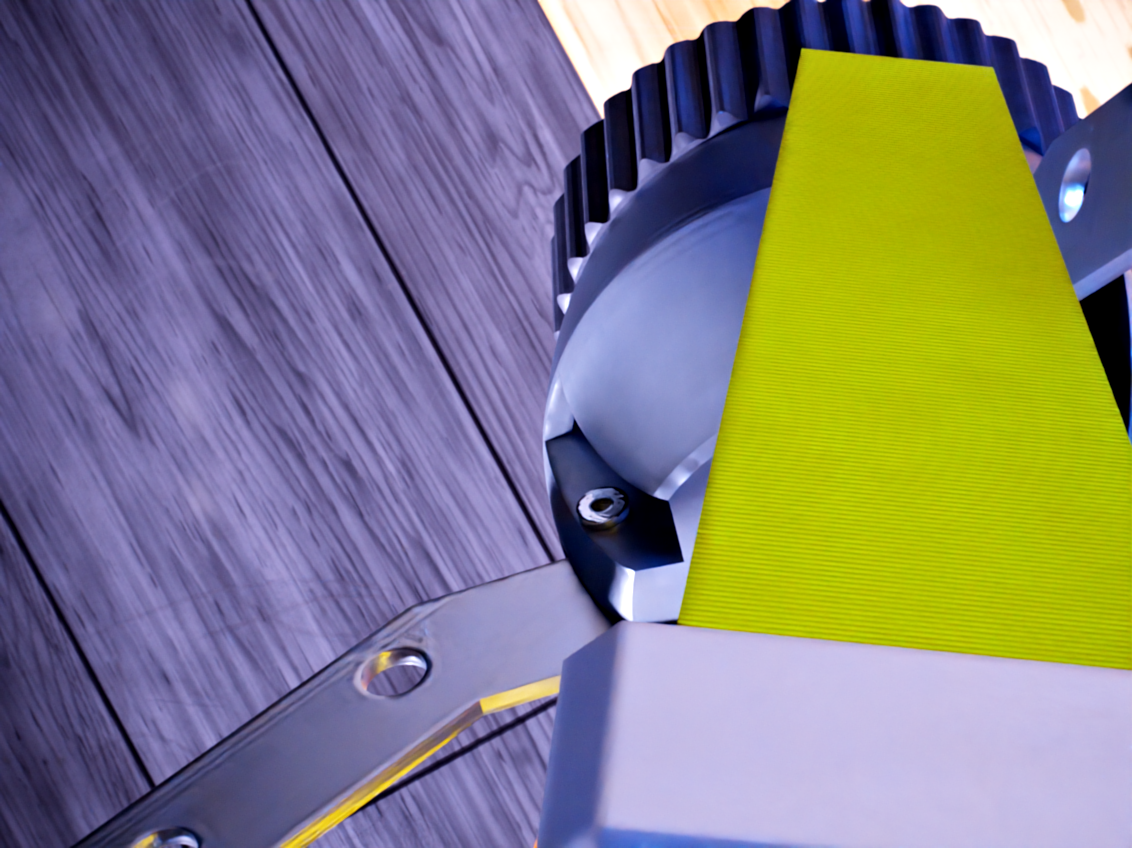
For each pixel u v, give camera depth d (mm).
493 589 189
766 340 125
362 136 1312
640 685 87
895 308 130
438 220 1309
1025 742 86
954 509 111
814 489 111
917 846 82
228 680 1340
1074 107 203
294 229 1320
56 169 1336
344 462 1324
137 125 1328
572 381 186
